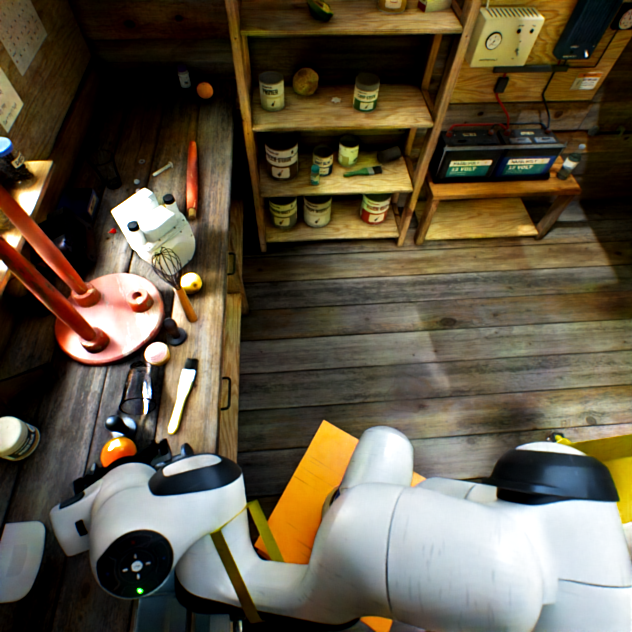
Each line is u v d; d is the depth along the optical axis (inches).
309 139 85.40
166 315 45.28
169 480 17.68
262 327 84.15
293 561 34.79
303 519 36.56
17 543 33.03
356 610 13.55
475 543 11.92
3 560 32.37
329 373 78.93
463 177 84.98
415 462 70.26
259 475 68.47
